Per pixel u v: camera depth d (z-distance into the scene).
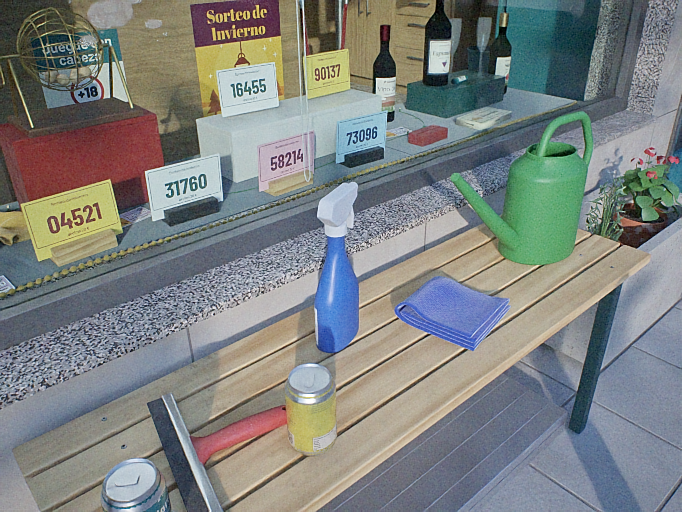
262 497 0.715
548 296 1.104
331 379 0.742
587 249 1.267
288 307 1.116
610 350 1.546
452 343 0.981
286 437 0.802
